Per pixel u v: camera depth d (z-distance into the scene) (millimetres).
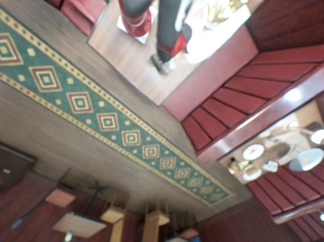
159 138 2006
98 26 693
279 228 2410
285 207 1403
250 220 2809
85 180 2327
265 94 739
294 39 768
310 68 632
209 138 877
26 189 2059
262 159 1308
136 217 3149
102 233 2397
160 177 2511
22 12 1180
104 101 1653
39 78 1476
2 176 1631
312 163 1119
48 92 1563
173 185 2664
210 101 1151
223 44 1006
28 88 1529
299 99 645
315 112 1039
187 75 846
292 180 1493
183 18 276
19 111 1680
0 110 1661
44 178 2336
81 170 2316
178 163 2323
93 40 724
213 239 3095
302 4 618
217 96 1114
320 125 1060
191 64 812
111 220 2404
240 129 727
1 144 1892
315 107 1015
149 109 1745
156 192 2780
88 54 1377
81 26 911
